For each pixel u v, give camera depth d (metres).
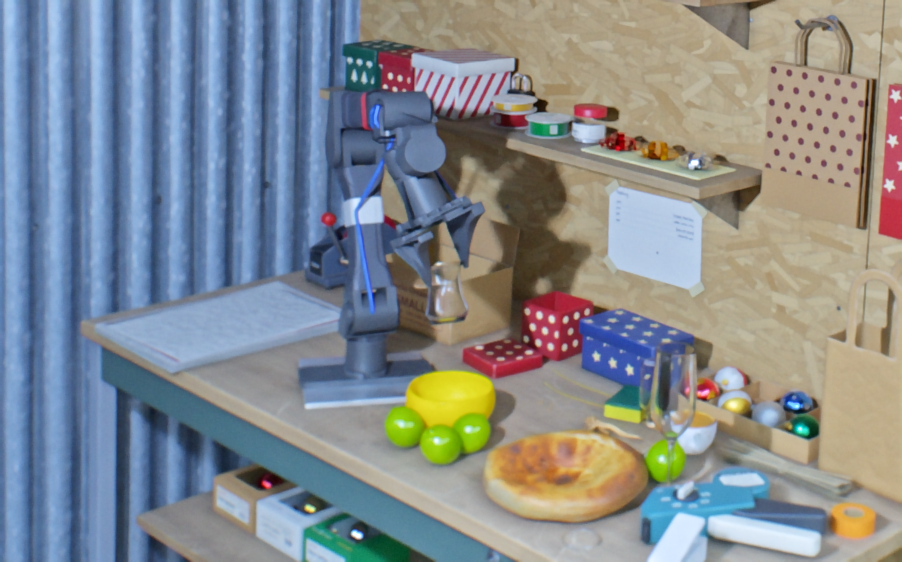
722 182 2.371
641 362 2.442
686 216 2.581
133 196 2.855
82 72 2.761
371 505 2.176
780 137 2.395
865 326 2.239
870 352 2.118
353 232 2.405
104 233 2.814
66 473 2.824
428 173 2.213
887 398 2.105
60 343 2.781
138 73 2.827
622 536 1.975
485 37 2.886
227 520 2.782
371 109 2.220
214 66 2.939
